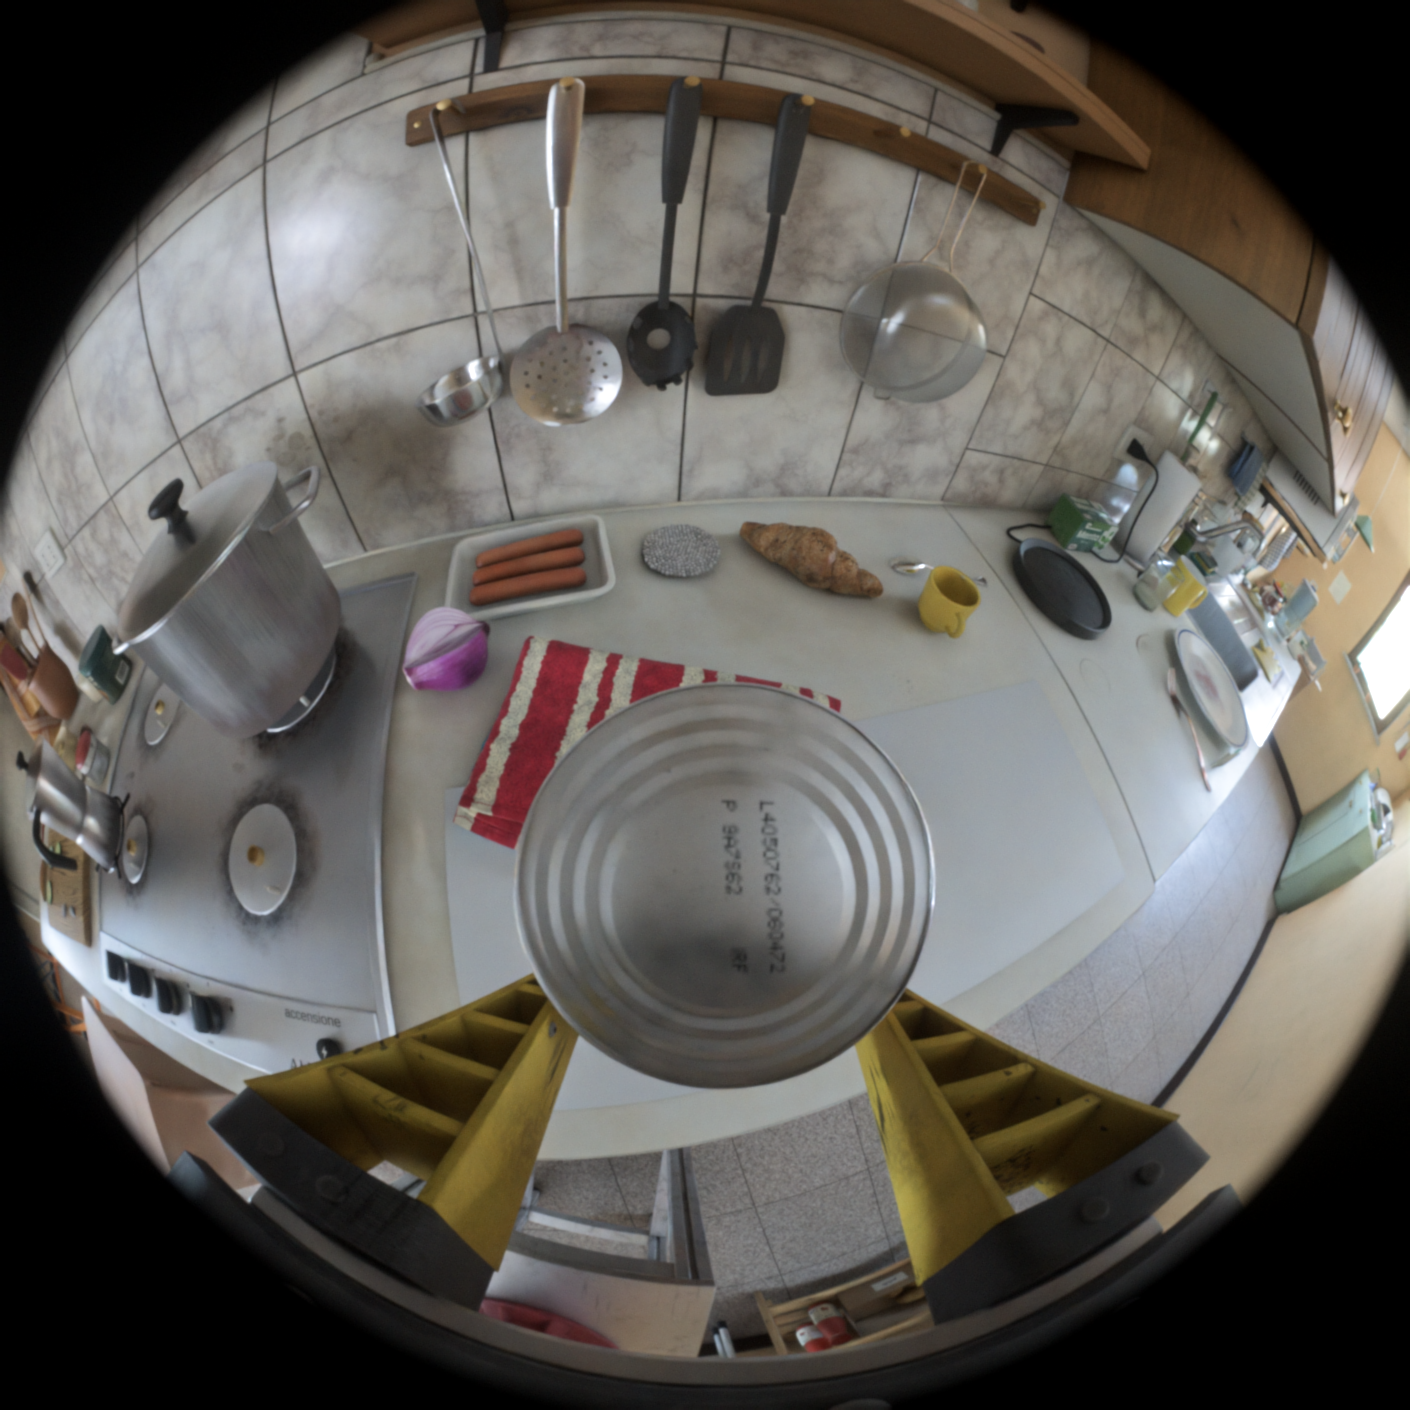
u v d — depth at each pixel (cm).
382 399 31.2
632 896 7.2
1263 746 167.3
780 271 31.8
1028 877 31.8
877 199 25.3
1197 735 43.7
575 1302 11.8
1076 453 56.5
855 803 7.8
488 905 27.3
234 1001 15.8
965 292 31.6
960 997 26.4
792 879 7.4
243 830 24.6
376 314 24.1
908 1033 7.2
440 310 26.7
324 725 32.1
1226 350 27.2
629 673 35.2
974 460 55.9
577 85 11.2
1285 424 27.6
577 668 35.1
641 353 35.1
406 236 19.4
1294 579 134.8
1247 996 66.1
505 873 28.8
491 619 40.6
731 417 45.0
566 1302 11.5
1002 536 60.1
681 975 6.9
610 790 7.7
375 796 29.4
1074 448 55.5
